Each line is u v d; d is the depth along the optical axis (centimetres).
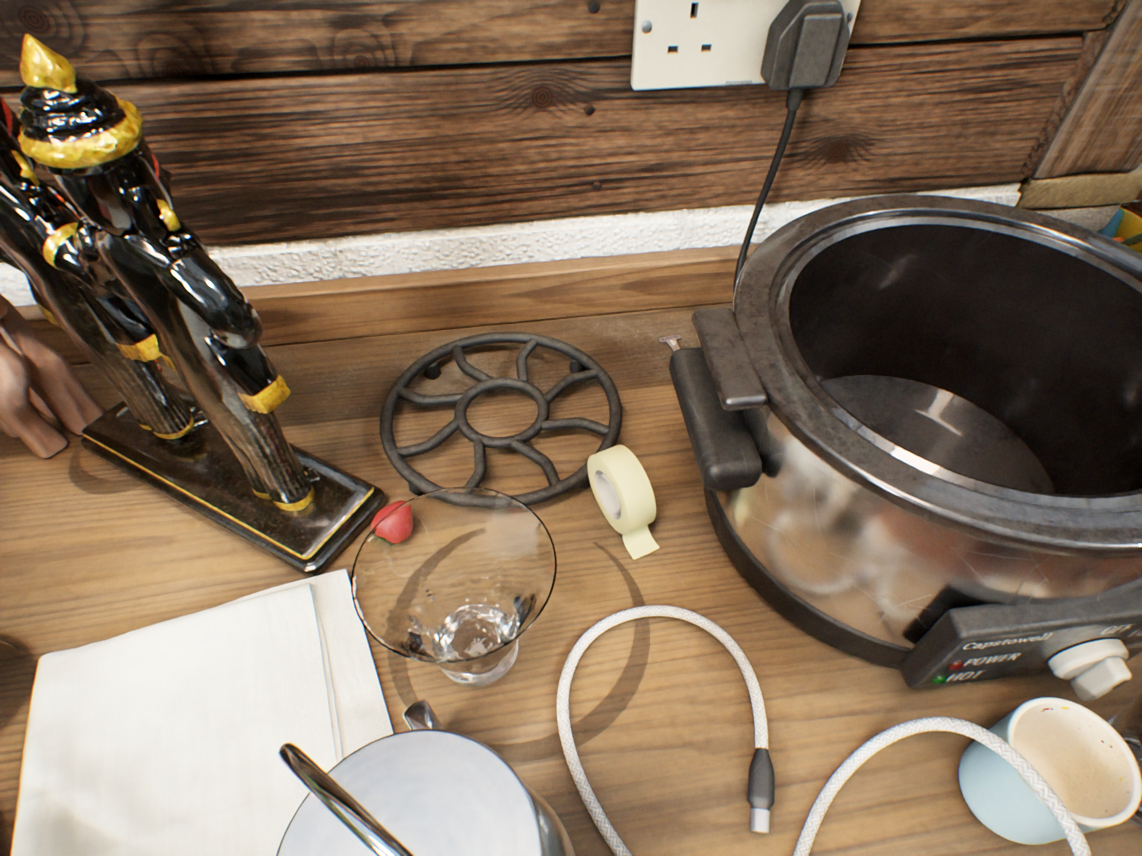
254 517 43.4
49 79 24.3
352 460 48.9
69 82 24.8
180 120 44.0
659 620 41.5
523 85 45.8
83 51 40.2
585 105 47.5
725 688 38.9
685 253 57.0
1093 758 32.5
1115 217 76.7
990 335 45.8
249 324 30.6
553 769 36.1
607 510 45.1
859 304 45.9
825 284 42.8
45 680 36.8
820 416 30.8
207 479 45.2
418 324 56.9
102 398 52.3
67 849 32.2
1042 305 42.4
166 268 28.8
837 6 42.1
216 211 49.0
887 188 56.9
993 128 54.1
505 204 52.3
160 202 28.1
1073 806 33.3
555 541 44.9
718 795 35.4
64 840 32.4
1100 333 40.3
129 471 46.7
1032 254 41.1
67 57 40.3
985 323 45.4
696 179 53.3
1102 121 55.1
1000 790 31.6
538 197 52.3
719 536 43.3
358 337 57.0
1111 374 40.2
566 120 48.1
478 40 43.2
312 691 37.5
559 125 48.3
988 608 30.9
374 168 48.4
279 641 39.1
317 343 56.6
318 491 44.8
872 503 29.9
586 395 53.4
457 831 14.9
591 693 38.6
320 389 53.3
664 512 46.5
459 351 53.3
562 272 55.3
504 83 45.5
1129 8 48.5
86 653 37.8
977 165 56.6
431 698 38.3
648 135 49.9
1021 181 59.7
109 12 39.0
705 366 38.0
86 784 34.3
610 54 45.2
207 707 36.9
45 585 42.3
